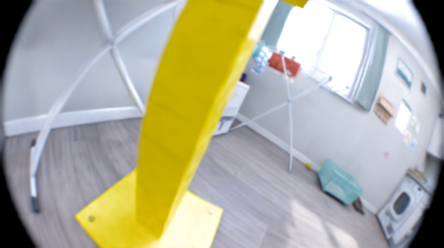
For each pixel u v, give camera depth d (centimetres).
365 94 103.3
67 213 17.8
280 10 140.4
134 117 89.4
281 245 45.1
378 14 58.4
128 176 48.0
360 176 114.7
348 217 75.4
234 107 116.0
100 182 37.9
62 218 14.7
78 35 31.3
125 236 26.4
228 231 47.0
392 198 68.9
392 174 80.1
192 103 16.8
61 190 21.8
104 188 37.1
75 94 44.8
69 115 44.5
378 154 99.2
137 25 32.0
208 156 91.6
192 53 15.2
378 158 98.9
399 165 72.5
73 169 32.4
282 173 111.7
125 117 82.5
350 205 97.3
